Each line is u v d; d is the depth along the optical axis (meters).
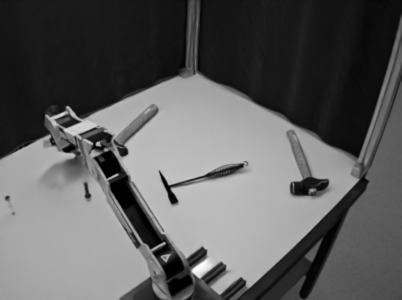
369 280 1.981
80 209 1.166
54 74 1.340
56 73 1.344
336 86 1.337
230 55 1.657
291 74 1.479
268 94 1.593
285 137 1.491
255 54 1.555
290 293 1.923
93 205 1.182
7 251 1.019
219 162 1.364
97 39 1.395
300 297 1.904
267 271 1.038
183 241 1.102
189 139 1.451
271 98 1.593
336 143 1.447
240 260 1.061
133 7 1.444
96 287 0.966
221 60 1.692
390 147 2.901
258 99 1.639
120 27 1.450
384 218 2.335
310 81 1.416
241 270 1.036
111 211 1.169
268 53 1.494
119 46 1.493
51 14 1.207
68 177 1.267
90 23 1.337
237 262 1.056
